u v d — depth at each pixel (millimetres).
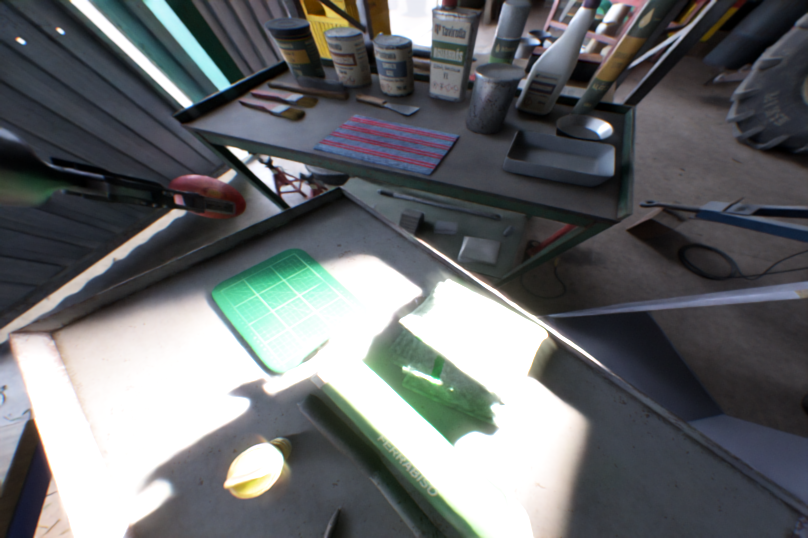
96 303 296
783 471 478
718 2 420
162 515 210
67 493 198
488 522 174
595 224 431
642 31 399
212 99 557
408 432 203
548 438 245
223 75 1104
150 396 257
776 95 1547
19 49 743
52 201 929
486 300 300
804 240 844
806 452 518
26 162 135
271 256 353
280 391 262
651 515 216
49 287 1003
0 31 707
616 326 854
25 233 911
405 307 316
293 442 239
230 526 208
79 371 269
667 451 241
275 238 371
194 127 524
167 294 319
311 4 1059
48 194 148
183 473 225
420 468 188
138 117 1035
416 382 262
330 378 219
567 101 597
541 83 509
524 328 269
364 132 519
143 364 274
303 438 241
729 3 418
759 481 222
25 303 963
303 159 520
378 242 370
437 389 257
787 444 551
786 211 957
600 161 474
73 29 819
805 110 1508
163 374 269
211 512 212
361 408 208
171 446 235
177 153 1213
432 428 225
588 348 812
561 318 865
